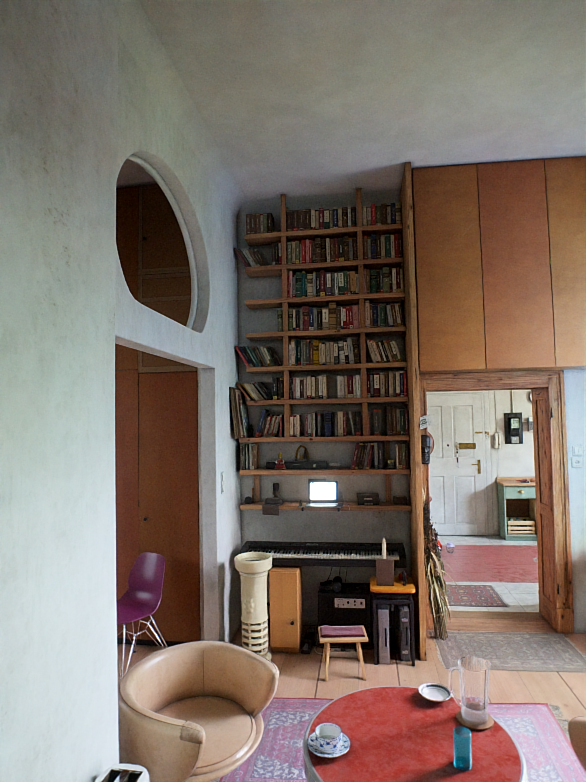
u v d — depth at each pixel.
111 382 1.806
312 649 3.814
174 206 3.309
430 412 7.441
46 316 1.434
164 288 3.988
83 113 1.649
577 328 3.653
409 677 3.365
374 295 4.152
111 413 1.800
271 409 4.427
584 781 2.325
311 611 4.290
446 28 2.455
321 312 4.224
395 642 3.832
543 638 3.875
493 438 7.327
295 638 3.738
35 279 1.387
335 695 3.166
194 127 3.238
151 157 2.766
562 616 3.977
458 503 7.319
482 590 4.988
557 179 3.725
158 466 3.920
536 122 3.278
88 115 1.680
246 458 4.265
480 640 3.879
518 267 3.734
